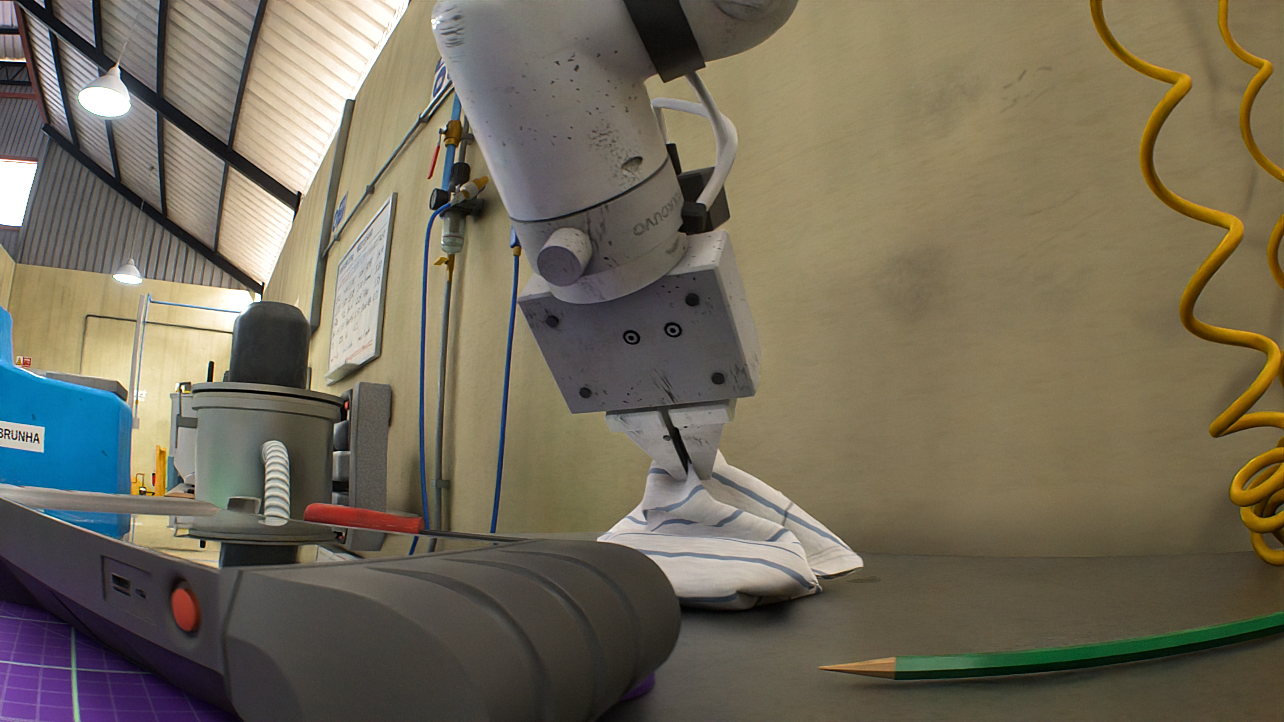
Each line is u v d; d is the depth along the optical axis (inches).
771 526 14.69
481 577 4.41
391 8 130.58
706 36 10.24
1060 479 17.92
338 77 158.12
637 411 14.68
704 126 32.70
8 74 285.75
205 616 3.58
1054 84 18.47
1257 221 13.12
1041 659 6.57
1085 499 17.18
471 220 56.44
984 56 20.61
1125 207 16.64
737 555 12.36
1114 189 16.93
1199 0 13.77
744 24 10.31
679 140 34.21
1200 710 4.29
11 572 5.09
